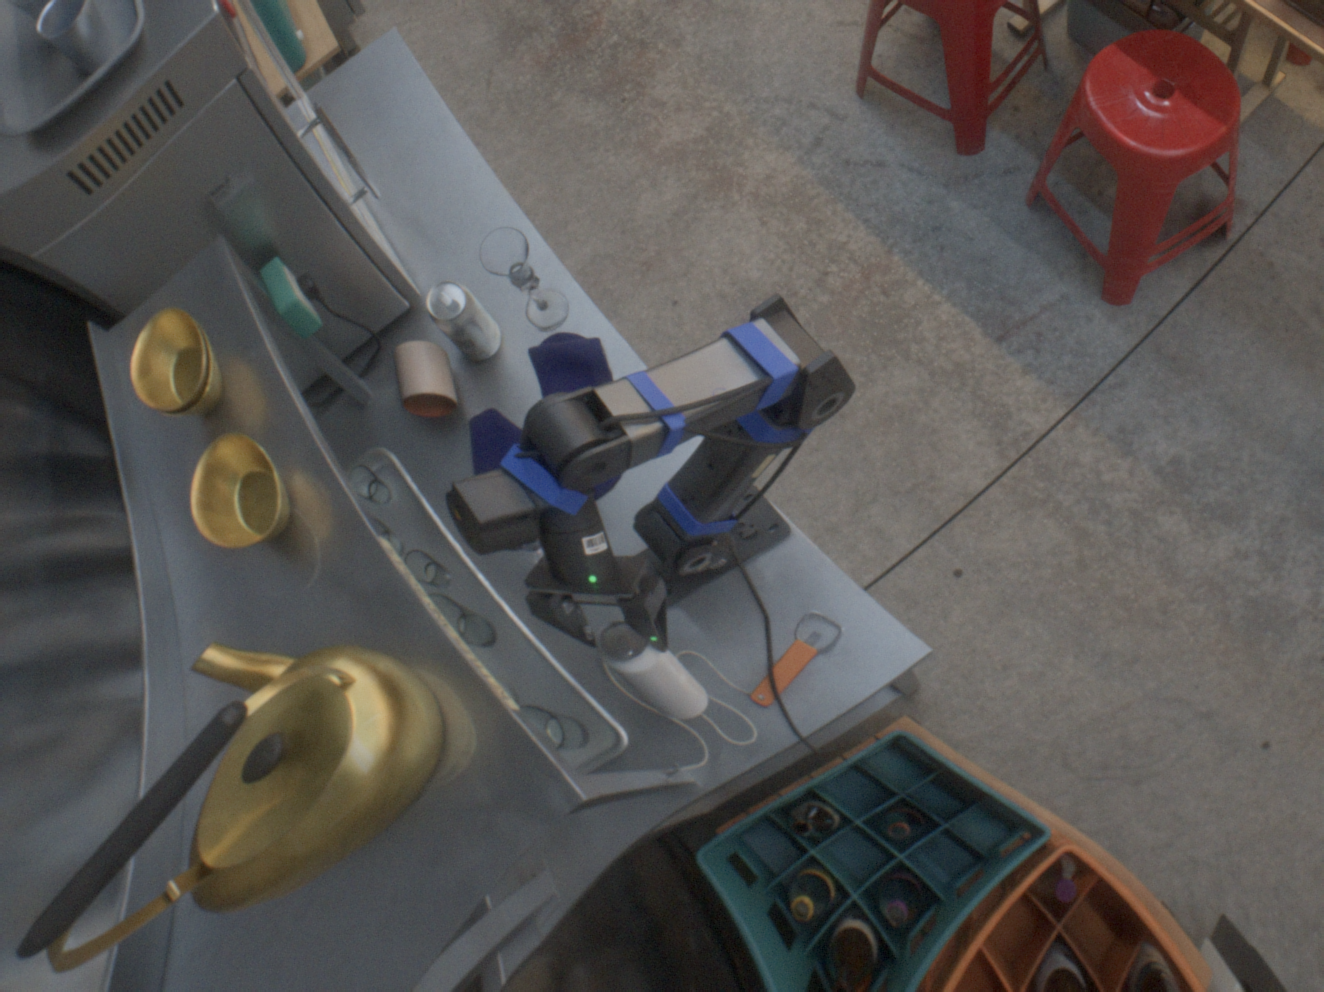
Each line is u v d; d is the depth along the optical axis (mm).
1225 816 1343
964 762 1313
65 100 696
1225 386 2034
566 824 776
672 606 1007
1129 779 1431
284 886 462
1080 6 2519
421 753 519
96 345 726
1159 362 2078
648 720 890
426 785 532
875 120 2488
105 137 718
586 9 2717
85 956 415
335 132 1025
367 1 2744
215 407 729
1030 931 1074
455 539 1031
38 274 815
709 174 2391
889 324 2150
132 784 625
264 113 908
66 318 827
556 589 712
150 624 577
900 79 2565
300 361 1095
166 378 715
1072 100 2052
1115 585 1758
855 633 996
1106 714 1554
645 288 2197
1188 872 1278
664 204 2337
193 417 715
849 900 1037
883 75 2405
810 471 1933
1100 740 1510
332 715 487
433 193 1371
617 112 2503
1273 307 2148
